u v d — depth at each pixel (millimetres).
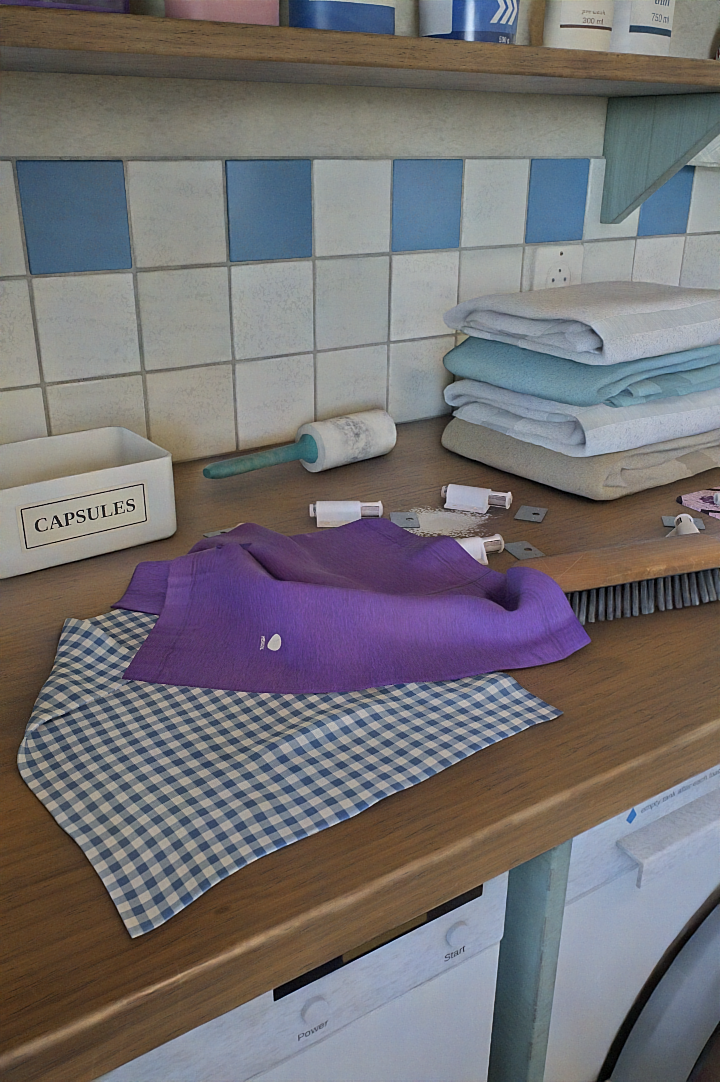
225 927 412
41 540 742
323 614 636
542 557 692
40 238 857
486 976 634
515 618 636
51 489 734
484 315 964
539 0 1071
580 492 904
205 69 772
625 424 890
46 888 433
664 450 941
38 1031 363
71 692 571
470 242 1121
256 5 747
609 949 716
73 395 922
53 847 458
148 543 807
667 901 741
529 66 815
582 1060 754
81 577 743
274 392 1044
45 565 752
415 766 518
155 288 930
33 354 888
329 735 542
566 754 531
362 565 762
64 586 728
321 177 987
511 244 1158
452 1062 647
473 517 865
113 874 440
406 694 586
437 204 1078
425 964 584
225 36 667
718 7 1222
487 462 992
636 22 980
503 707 572
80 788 499
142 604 690
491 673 605
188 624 664
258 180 951
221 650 632
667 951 790
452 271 1120
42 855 453
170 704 574
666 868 658
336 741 539
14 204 835
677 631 666
